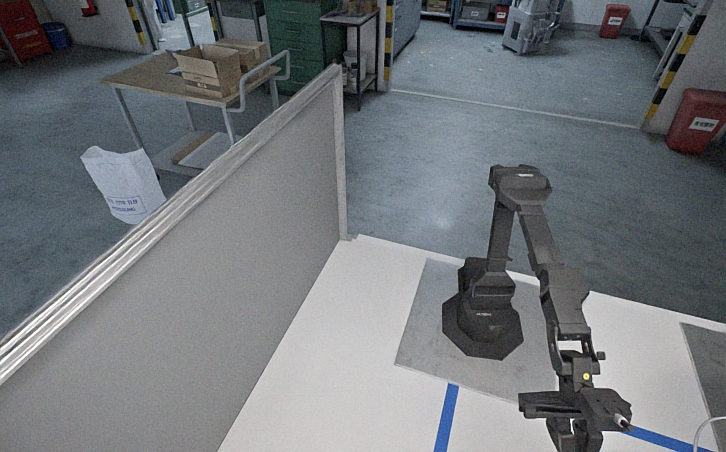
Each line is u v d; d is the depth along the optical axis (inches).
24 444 15.60
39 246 90.59
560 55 199.58
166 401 23.64
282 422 32.95
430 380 35.93
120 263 17.14
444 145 128.44
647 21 209.70
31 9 179.80
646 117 134.53
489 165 119.52
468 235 95.33
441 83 169.05
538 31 190.99
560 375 22.77
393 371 36.55
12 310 77.02
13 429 15.04
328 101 36.85
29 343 14.10
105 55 190.85
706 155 125.70
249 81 90.87
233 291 28.18
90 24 193.14
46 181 110.22
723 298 81.54
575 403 21.35
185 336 23.99
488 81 171.48
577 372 21.64
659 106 131.37
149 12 197.43
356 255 47.96
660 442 32.13
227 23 167.17
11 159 118.68
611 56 199.40
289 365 36.87
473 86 166.94
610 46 212.15
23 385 15.03
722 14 111.80
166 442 24.56
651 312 42.18
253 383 34.93
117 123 137.25
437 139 131.44
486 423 33.10
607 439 32.26
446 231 96.34
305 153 34.57
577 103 155.02
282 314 37.73
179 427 25.54
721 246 93.50
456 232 96.10
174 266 21.64
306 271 41.32
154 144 126.56
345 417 33.33
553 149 127.37
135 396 21.00
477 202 105.38
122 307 18.79
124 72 95.43
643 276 85.91
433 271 45.61
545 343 38.57
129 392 20.51
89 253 89.09
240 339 30.79
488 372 36.19
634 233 96.65
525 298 42.78
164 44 205.01
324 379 35.87
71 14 193.32
